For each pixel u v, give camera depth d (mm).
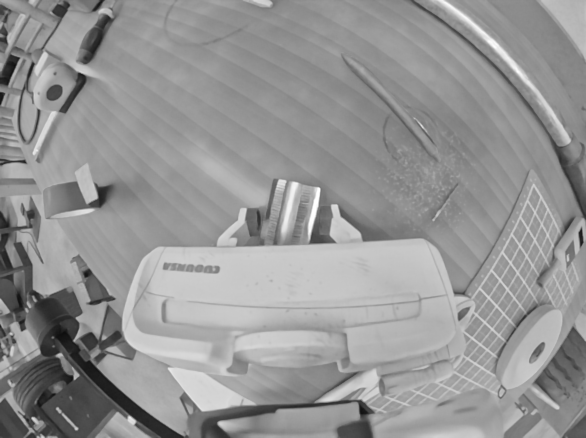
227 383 234
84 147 216
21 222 1368
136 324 90
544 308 171
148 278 117
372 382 200
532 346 164
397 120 187
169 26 190
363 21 176
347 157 195
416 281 114
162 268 123
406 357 91
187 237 215
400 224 198
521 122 170
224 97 197
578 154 126
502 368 180
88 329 1369
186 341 84
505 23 149
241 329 102
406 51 177
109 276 232
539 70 152
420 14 167
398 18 171
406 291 111
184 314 106
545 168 172
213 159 204
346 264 125
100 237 227
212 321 104
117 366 1384
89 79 205
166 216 215
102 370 1432
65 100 194
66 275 1325
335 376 221
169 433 863
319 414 63
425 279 115
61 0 118
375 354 89
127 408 827
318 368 221
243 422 63
